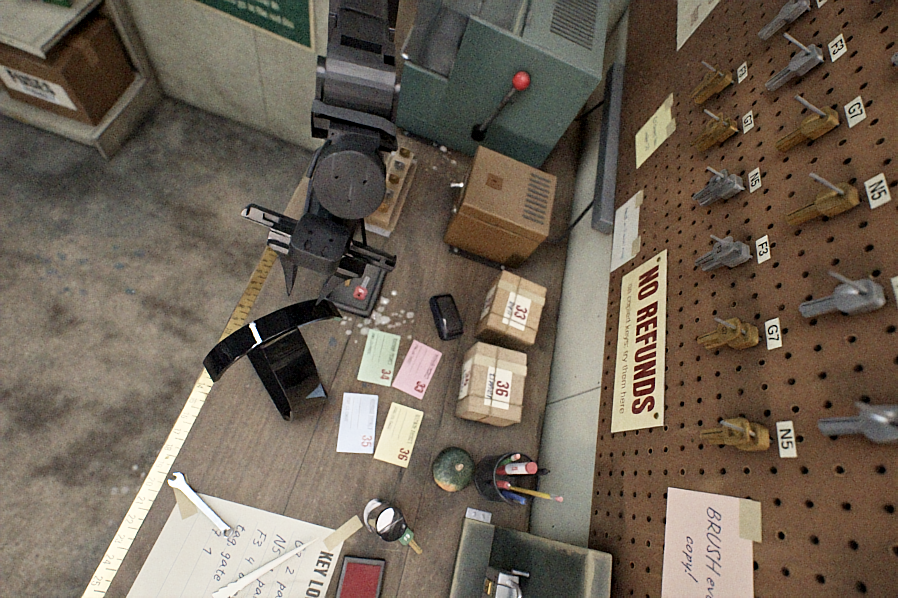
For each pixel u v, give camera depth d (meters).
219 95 1.828
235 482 0.651
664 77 0.796
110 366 1.450
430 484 0.730
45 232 1.551
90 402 1.397
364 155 0.354
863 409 0.296
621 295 0.682
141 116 1.801
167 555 0.596
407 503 0.708
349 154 0.351
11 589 1.190
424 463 0.740
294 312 0.507
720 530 0.389
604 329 0.741
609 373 0.646
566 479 0.696
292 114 1.830
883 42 0.400
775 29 0.525
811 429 0.344
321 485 0.682
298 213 0.852
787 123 0.476
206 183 1.797
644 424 0.529
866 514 0.294
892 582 0.270
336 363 0.762
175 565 0.594
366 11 0.446
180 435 0.652
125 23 1.563
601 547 0.533
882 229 0.345
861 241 0.357
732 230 0.500
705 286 0.512
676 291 0.560
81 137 1.618
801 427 0.352
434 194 0.967
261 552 0.627
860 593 0.283
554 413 0.813
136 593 0.573
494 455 0.771
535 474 0.676
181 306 1.586
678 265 0.574
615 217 0.797
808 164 0.431
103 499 1.314
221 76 1.734
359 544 0.666
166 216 1.697
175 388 1.480
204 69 1.722
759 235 0.460
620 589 0.480
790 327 0.390
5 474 1.275
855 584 0.288
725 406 0.429
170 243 1.661
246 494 0.649
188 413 0.666
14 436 1.313
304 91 1.706
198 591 0.591
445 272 0.898
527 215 0.824
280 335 0.496
